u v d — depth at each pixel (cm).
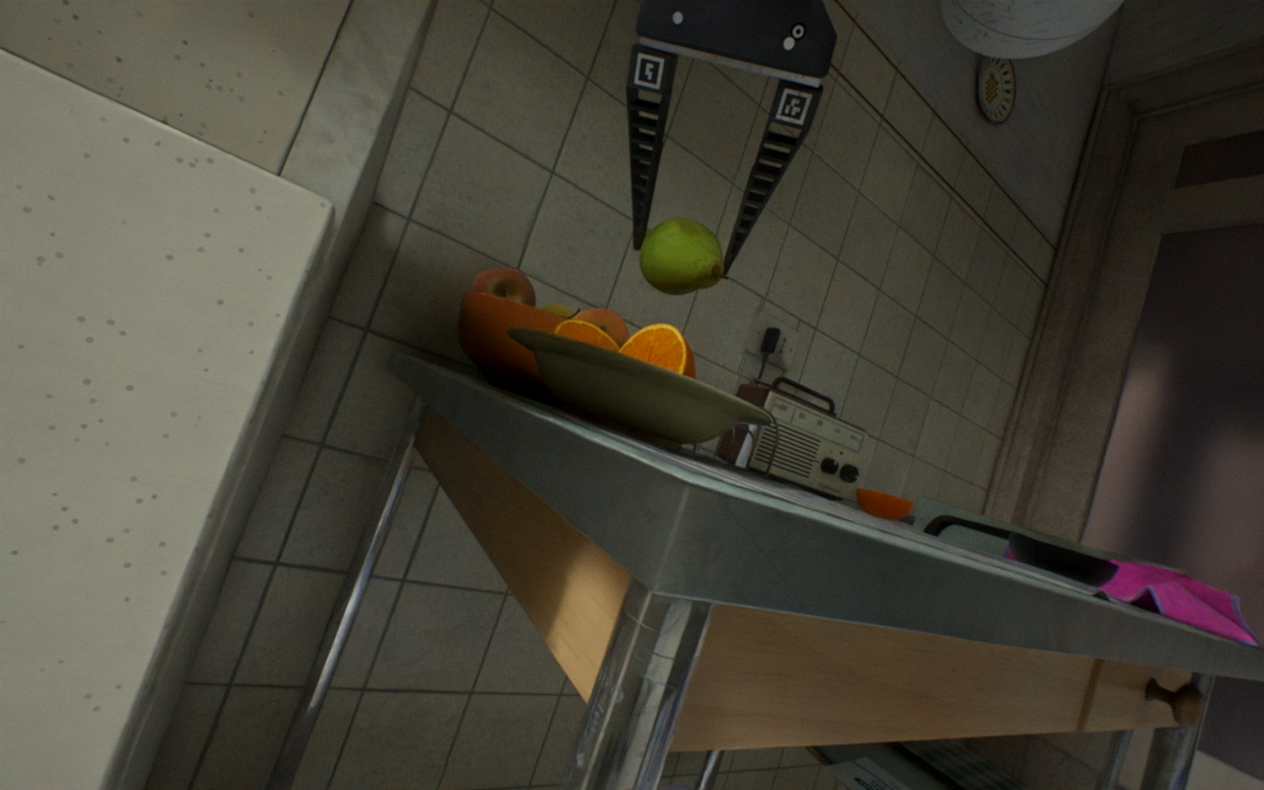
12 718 11.5
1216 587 113.9
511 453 21.1
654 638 16.5
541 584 25.9
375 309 66.4
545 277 76.9
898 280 117.9
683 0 29.1
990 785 67.8
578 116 77.1
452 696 76.1
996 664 30.7
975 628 18.7
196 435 12.7
